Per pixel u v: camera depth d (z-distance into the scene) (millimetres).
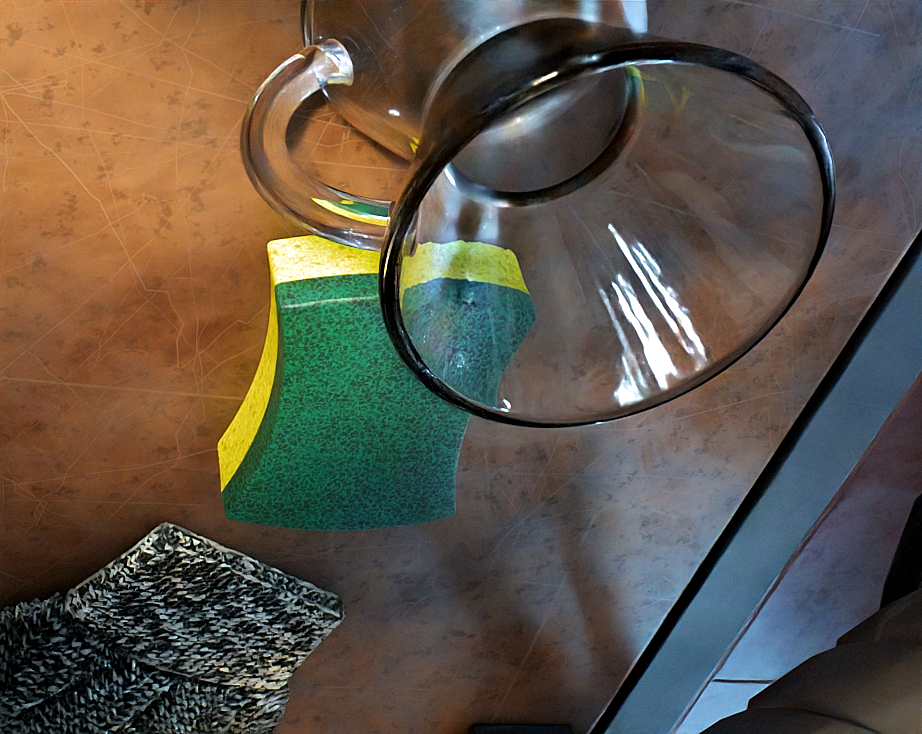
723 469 431
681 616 488
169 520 383
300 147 326
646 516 435
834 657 55
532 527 424
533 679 468
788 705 53
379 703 454
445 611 436
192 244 333
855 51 351
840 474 465
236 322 350
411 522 367
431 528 413
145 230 328
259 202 332
